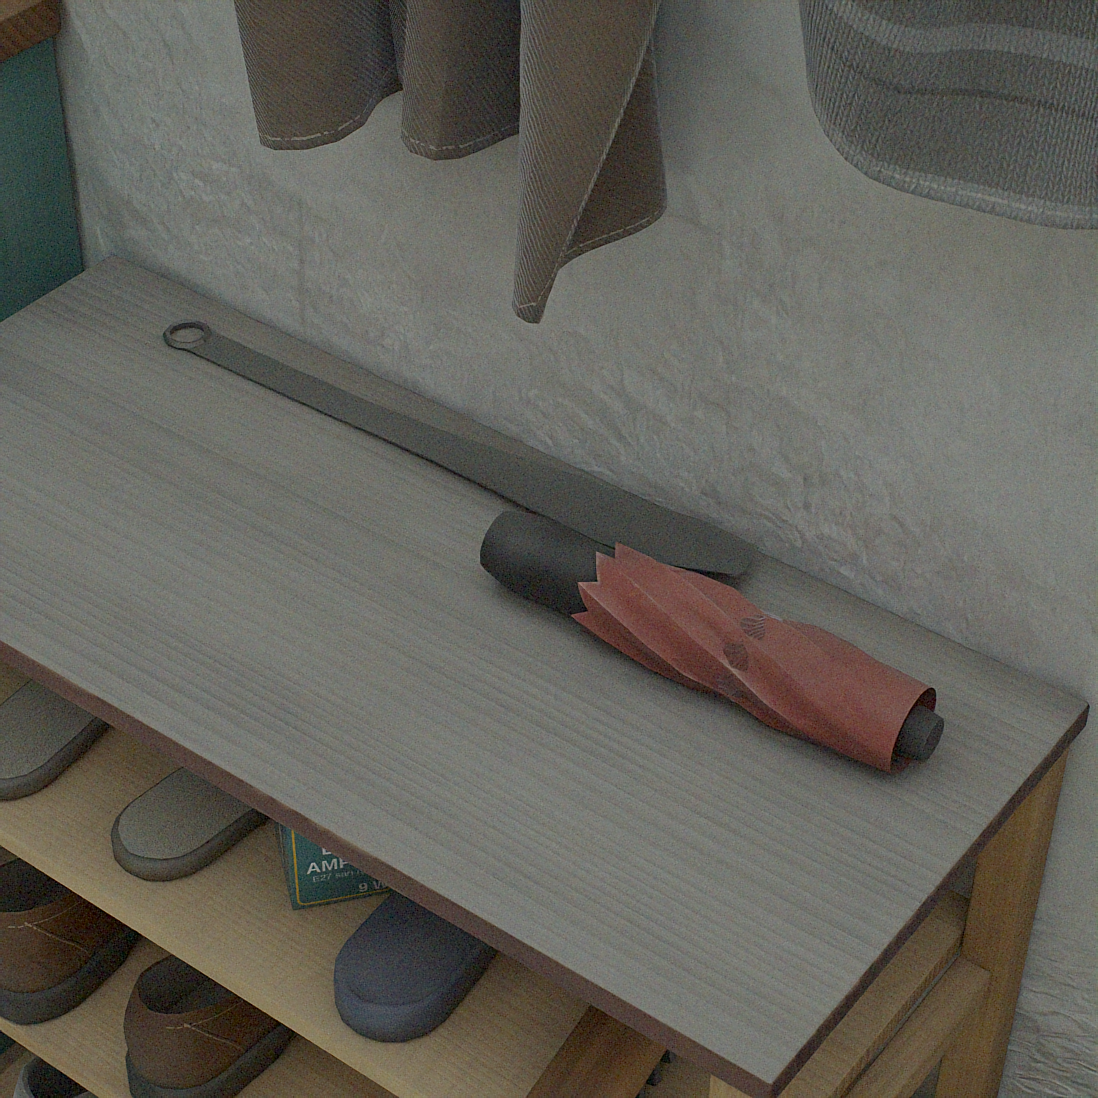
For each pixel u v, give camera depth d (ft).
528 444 4.758
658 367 4.424
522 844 3.888
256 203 4.883
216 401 4.804
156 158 5.007
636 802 3.964
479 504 4.561
